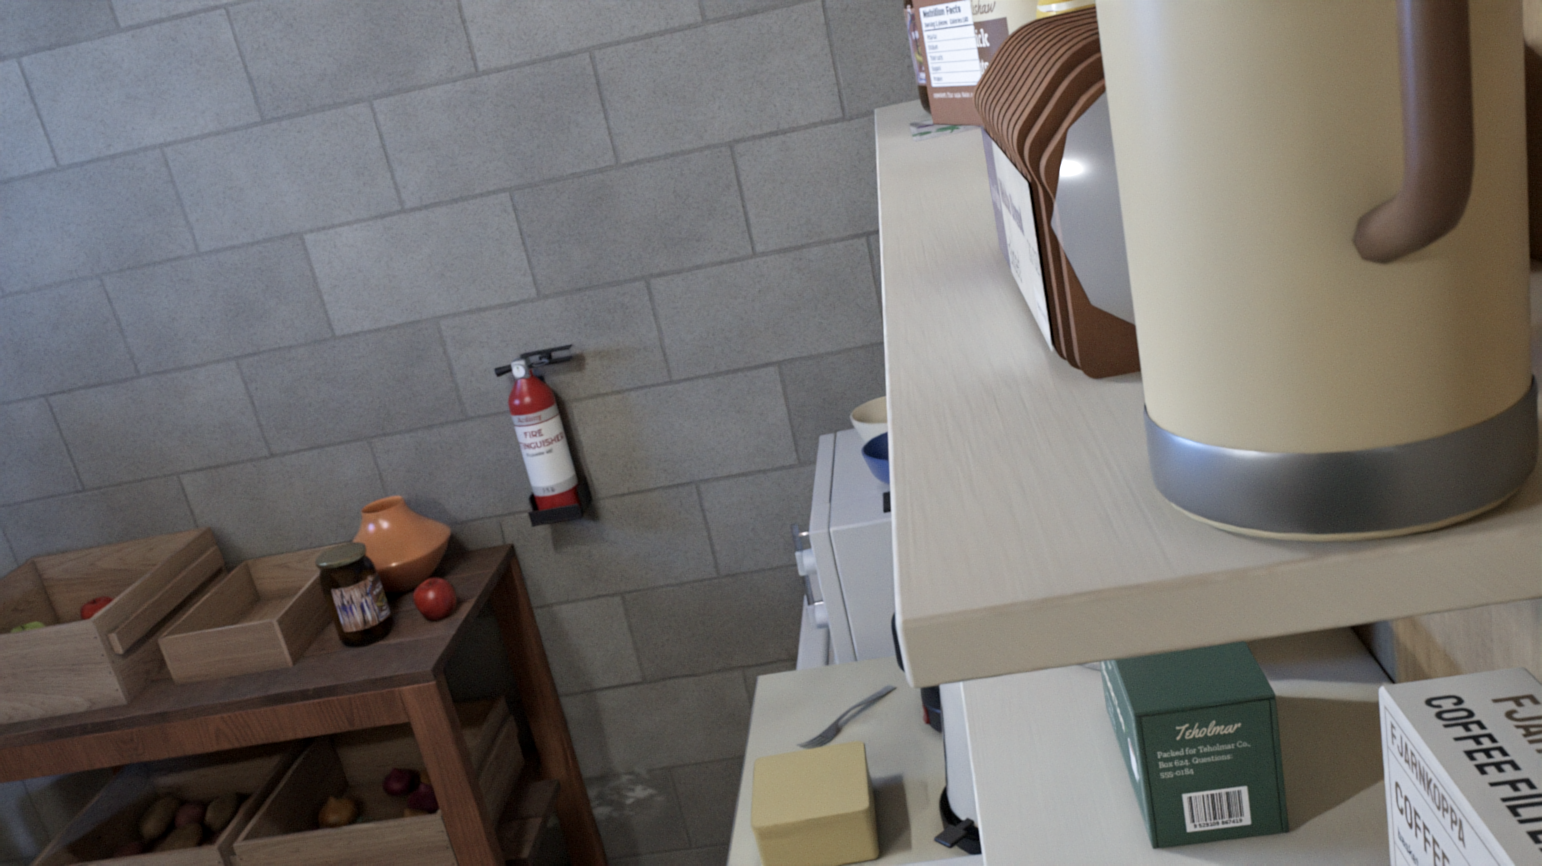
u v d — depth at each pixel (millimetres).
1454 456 280
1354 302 270
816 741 1704
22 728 2156
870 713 1747
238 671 2171
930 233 751
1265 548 298
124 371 2451
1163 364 307
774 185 2237
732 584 2499
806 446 2393
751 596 2505
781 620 2517
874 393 2348
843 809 1435
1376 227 251
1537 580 285
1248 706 595
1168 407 311
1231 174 272
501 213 2291
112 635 2138
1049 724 745
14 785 2796
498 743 2451
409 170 2279
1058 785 689
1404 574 287
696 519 2459
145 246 2364
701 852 2713
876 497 1945
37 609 2515
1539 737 452
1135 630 297
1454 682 493
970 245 694
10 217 2366
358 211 2311
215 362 2430
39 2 2232
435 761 2092
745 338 2333
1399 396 275
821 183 2229
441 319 2366
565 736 2607
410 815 2371
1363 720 686
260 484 2508
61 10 2233
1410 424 277
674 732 2621
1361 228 261
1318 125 260
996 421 419
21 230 2373
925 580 319
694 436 2404
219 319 2400
